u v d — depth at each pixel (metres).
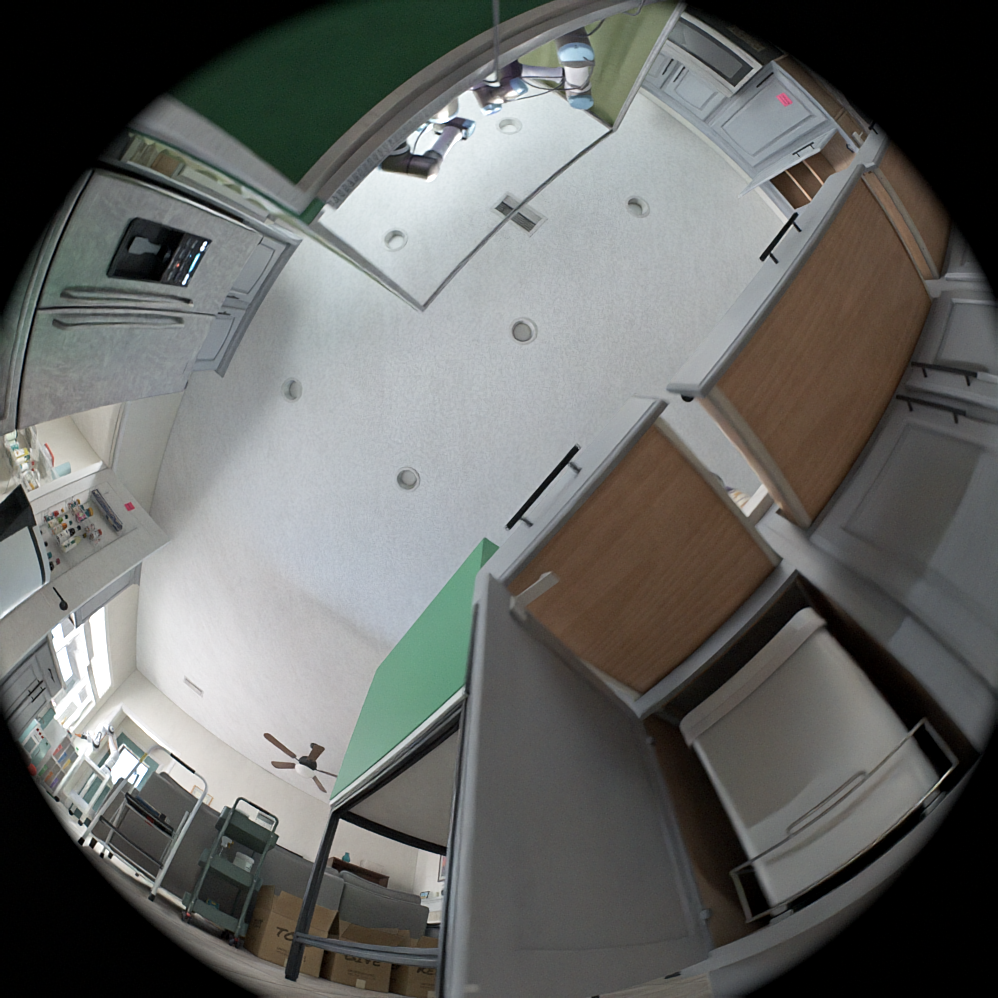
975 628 0.192
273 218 1.629
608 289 2.210
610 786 0.419
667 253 2.094
